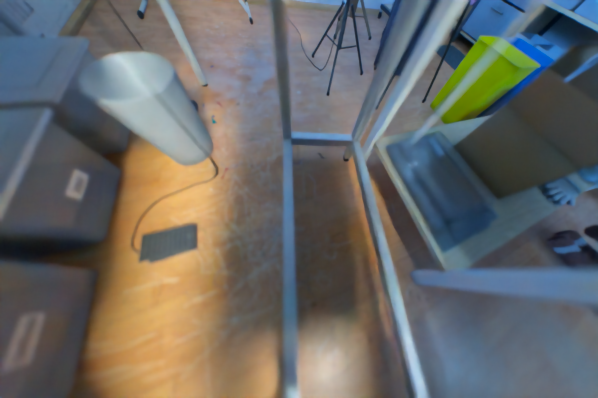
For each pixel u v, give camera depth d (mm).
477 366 497
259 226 574
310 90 975
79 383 360
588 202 942
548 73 417
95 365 375
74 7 881
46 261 440
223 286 480
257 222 579
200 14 1157
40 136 375
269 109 844
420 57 386
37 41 488
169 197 567
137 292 443
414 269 598
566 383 516
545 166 490
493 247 519
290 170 533
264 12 1343
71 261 448
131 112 397
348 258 576
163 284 459
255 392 397
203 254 508
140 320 419
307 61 1115
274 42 340
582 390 515
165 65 481
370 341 480
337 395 418
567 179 703
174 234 486
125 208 529
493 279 338
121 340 399
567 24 1418
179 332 422
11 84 407
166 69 491
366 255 591
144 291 446
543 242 755
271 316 468
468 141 657
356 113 950
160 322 424
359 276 555
